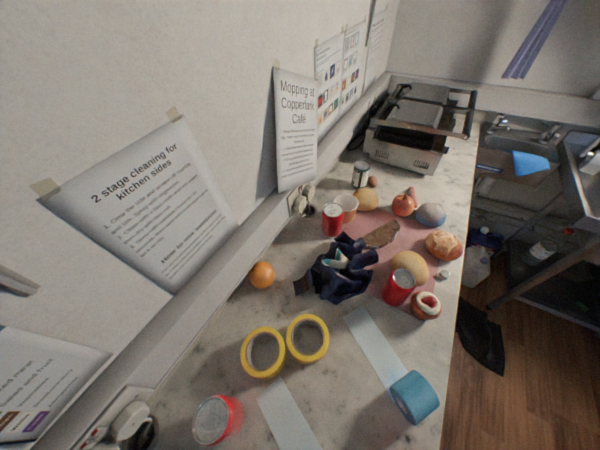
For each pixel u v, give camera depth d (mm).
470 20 1040
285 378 541
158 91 316
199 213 457
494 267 1665
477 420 1131
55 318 304
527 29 976
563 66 996
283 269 731
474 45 1088
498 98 1139
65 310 311
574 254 972
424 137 935
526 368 1261
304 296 670
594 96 983
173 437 481
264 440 473
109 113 277
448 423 1128
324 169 886
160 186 365
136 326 424
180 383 543
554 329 1383
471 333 1382
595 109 1003
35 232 256
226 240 570
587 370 1245
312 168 736
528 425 1112
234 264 558
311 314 590
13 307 263
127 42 268
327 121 855
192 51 337
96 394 374
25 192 239
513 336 1367
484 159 1198
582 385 1204
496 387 1212
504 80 1118
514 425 1114
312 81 633
